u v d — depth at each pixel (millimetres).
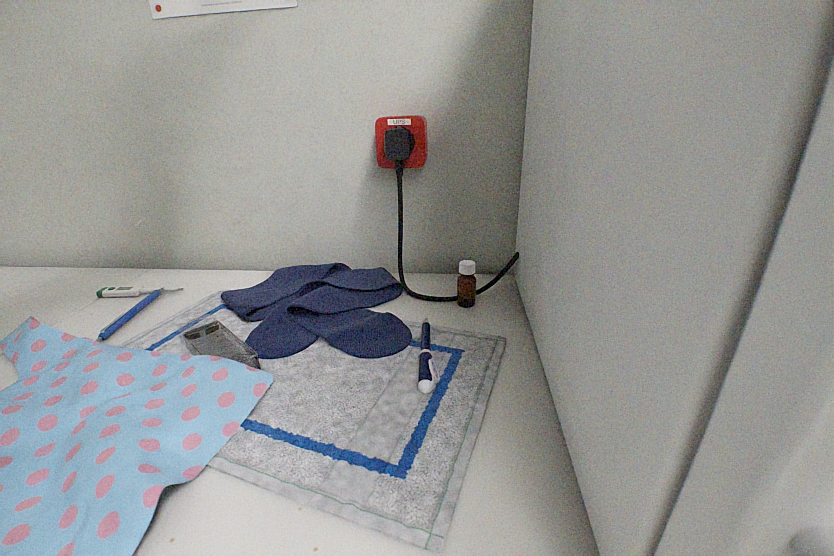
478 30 491
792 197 95
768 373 102
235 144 581
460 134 545
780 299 99
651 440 161
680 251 143
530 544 235
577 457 258
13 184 644
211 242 653
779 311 99
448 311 506
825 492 99
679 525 140
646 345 168
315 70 529
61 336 426
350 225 617
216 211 629
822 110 86
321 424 326
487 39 494
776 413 99
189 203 627
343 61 521
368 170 578
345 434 316
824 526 103
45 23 533
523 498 264
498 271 624
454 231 604
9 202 660
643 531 165
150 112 573
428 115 539
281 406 347
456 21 489
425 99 531
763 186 104
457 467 284
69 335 429
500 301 528
